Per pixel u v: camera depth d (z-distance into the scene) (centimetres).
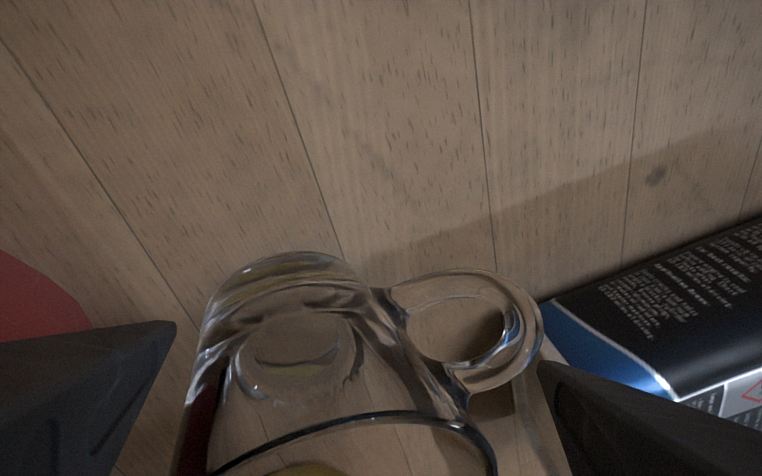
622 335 14.4
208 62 10.2
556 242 15.8
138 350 8.5
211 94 10.6
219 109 10.8
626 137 14.2
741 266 15.2
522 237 15.2
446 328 16.6
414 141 12.5
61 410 6.2
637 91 13.5
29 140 10.2
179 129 10.8
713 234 17.6
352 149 12.1
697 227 17.2
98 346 8.0
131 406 8.5
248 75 10.6
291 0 10.0
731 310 14.2
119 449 8.2
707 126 14.8
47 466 6.3
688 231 17.2
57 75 9.7
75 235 11.5
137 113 10.4
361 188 12.8
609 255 16.8
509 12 11.4
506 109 12.7
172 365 14.3
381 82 11.4
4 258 11.1
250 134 11.3
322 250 13.5
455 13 11.0
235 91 10.7
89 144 10.5
